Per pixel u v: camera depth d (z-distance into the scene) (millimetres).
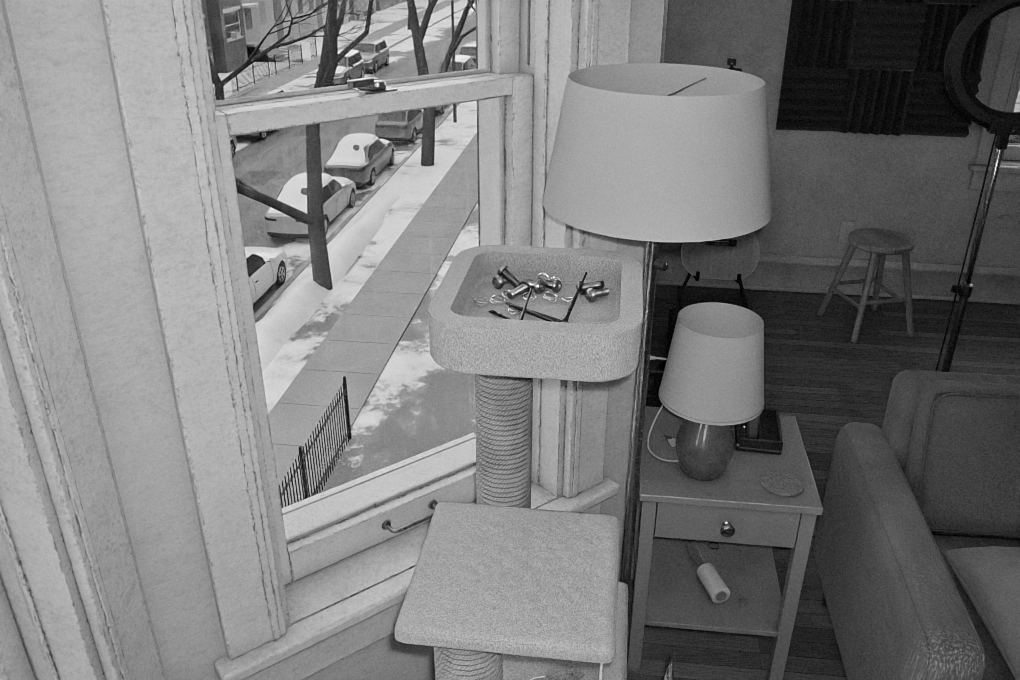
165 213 1120
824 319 4253
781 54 4069
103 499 1166
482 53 1655
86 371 1112
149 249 1124
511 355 1092
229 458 1311
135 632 1266
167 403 1238
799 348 3967
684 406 1916
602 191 1257
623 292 1181
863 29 3934
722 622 2187
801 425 3368
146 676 1304
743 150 1239
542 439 1854
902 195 4285
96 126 1049
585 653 1019
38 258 1003
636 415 1580
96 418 1140
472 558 1159
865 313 4320
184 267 1161
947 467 2009
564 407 1781
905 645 1648
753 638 2371
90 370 1152
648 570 2112
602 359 1080
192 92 1083
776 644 2165
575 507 1845
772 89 4144
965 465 1997
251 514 1373
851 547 2051
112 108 1053
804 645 2347
